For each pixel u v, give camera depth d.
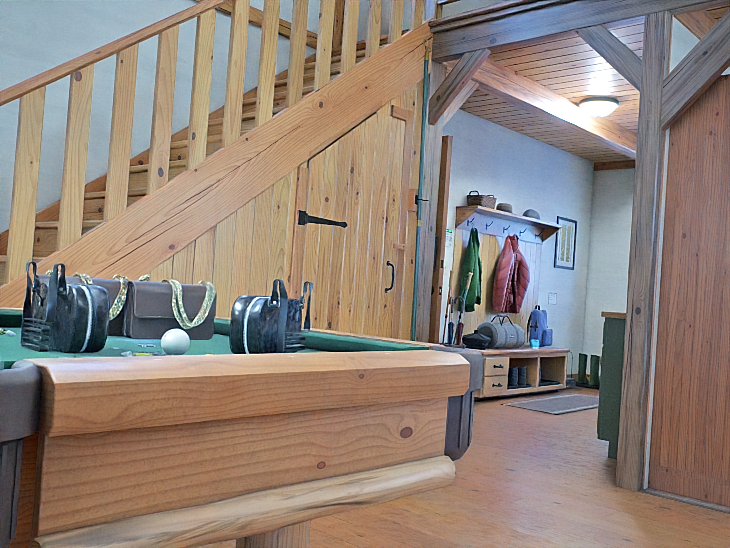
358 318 4.350
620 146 6.944
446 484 1.435
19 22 3.823
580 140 7.639
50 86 3.954
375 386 1.242
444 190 5.018
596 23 3.999
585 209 8.637
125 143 3.222
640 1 3.836
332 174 4.147
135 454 0.959
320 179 4.080
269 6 3.786
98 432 0.920
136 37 3.239
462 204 6.802
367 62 4.337
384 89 4.457
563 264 8.269
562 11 4.147
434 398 1.433
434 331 5.000
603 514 3.237
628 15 3.876
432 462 1.408
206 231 3.549
